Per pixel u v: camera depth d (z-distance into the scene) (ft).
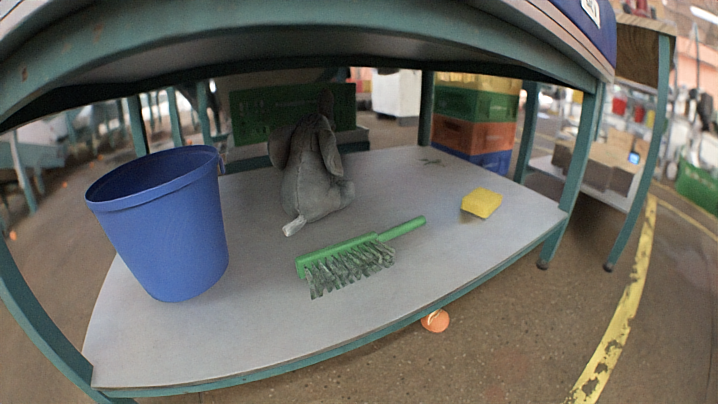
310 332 0.984
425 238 1.618
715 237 1.688
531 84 2.517
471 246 1.525
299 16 0.451
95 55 0.263
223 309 1.048
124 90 1.464
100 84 1.040
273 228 1.712
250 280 1.247
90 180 4.663
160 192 0.784
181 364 0.731
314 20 0.469
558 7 0.634
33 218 2.520
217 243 1.183
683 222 2.533
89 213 3.023
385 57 2.833
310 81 5.919
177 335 0.857
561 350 1.330
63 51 0.202
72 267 1.764
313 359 0.947
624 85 5.790
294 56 2.376
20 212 2.618
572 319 1.561
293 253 1.475
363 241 1.404
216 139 4.211
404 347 1.585
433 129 4.432
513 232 1.643
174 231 0.897
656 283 1.555
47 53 0.169
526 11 0.583
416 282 1.265
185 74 1.925
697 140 3.689
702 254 1.539
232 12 0.385
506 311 1.788
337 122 3.350
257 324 0.996
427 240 1.598
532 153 6.251
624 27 1.228
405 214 1.897
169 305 1.003
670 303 1.215
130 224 0.746
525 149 2.851
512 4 0.548
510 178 4.456
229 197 2.142
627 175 2.029
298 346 0.915
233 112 2.660
